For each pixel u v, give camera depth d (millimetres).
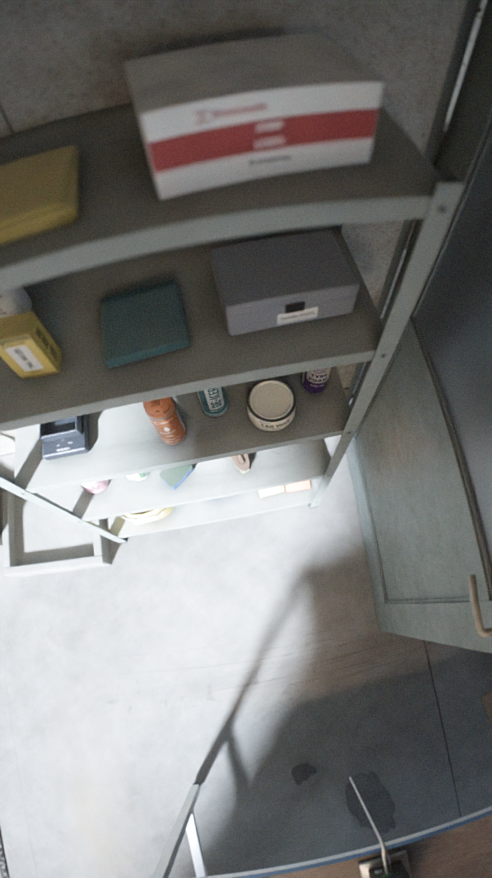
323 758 1365
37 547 1691
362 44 470
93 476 964
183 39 436
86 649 1557
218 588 1654
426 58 493
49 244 379
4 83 427
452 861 686
